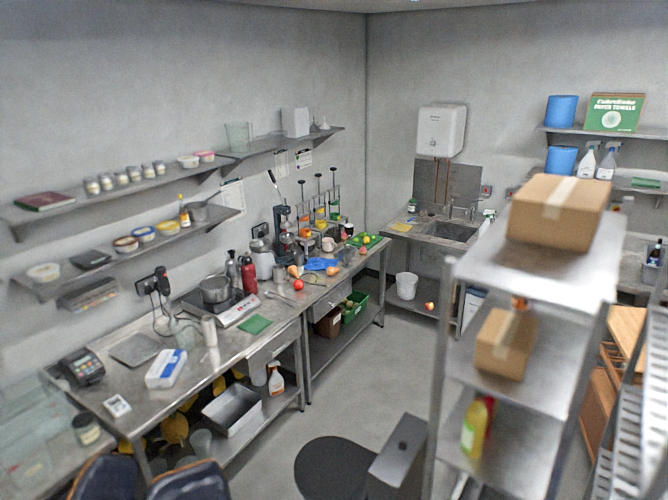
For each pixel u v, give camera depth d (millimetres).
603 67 2989
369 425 2967
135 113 2237
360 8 3198
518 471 1570
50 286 1854
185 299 2653
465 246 3427
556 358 1517
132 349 2313
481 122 3565
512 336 1439
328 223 3579
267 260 2951
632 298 2982
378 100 4000
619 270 3023
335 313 3488
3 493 1612
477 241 1510
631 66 2906
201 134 2604
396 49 3729
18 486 1610
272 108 3056
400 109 3913
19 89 1810
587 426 2687
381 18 3702
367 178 4390
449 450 1653
